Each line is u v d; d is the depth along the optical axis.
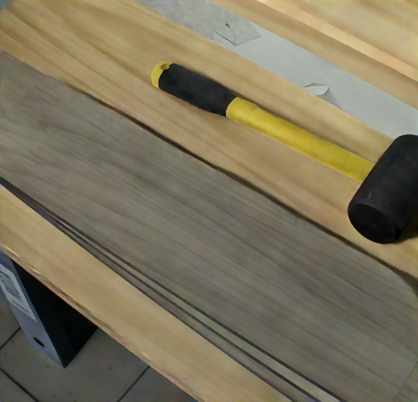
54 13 0.907
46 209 0.722
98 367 1.127
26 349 1.144
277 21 0.314
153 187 0.729
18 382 1.113
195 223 0.706
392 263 0.705
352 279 0.670
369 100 0.772
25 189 0.731
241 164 0.772
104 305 0.687
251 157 0.777
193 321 0.668
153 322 0.677
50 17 0.903
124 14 0.901
